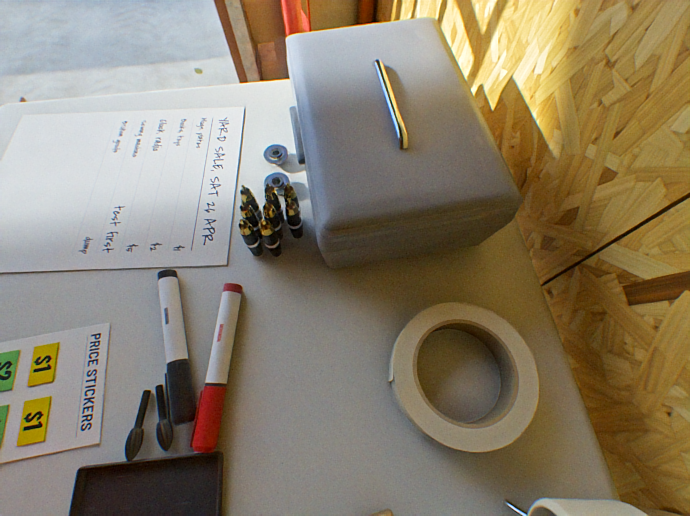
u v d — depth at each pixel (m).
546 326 0.295
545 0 0.316
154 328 0.301
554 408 0.268
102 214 0.350
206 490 0.248
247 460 0.258
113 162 0.379
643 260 0.244
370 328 0.298
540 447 0.258
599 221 0.280
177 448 0.262
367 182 0.262
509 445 0.259
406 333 0.270
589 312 0.300
